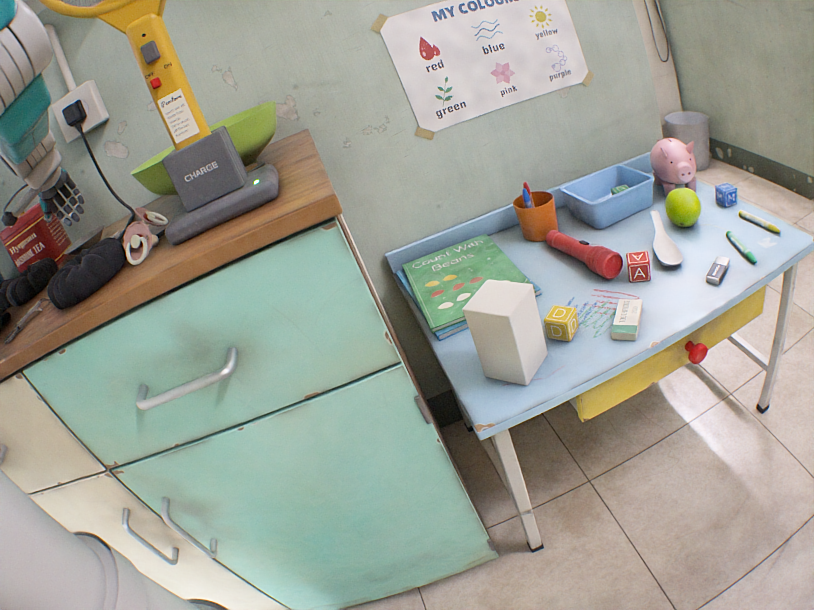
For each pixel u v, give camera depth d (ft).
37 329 1.335
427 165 2.823
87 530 1.705
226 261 1.309
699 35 5.076
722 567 1.968
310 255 1.377
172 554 1.820
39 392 1.339
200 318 1.381
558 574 2.430
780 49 3.783
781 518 2.005
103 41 1.982
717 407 2.974
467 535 2.265
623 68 2.779
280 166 1.875
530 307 1.838
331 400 1.634
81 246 2.032
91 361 1.346
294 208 1.308
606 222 2.677
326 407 1.643
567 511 2.806
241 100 2.388
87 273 1.337
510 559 2.643
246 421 1.619
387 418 1.731
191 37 2.139
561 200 3.073
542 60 2.651
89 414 1.431
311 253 1.375
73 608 0.620
